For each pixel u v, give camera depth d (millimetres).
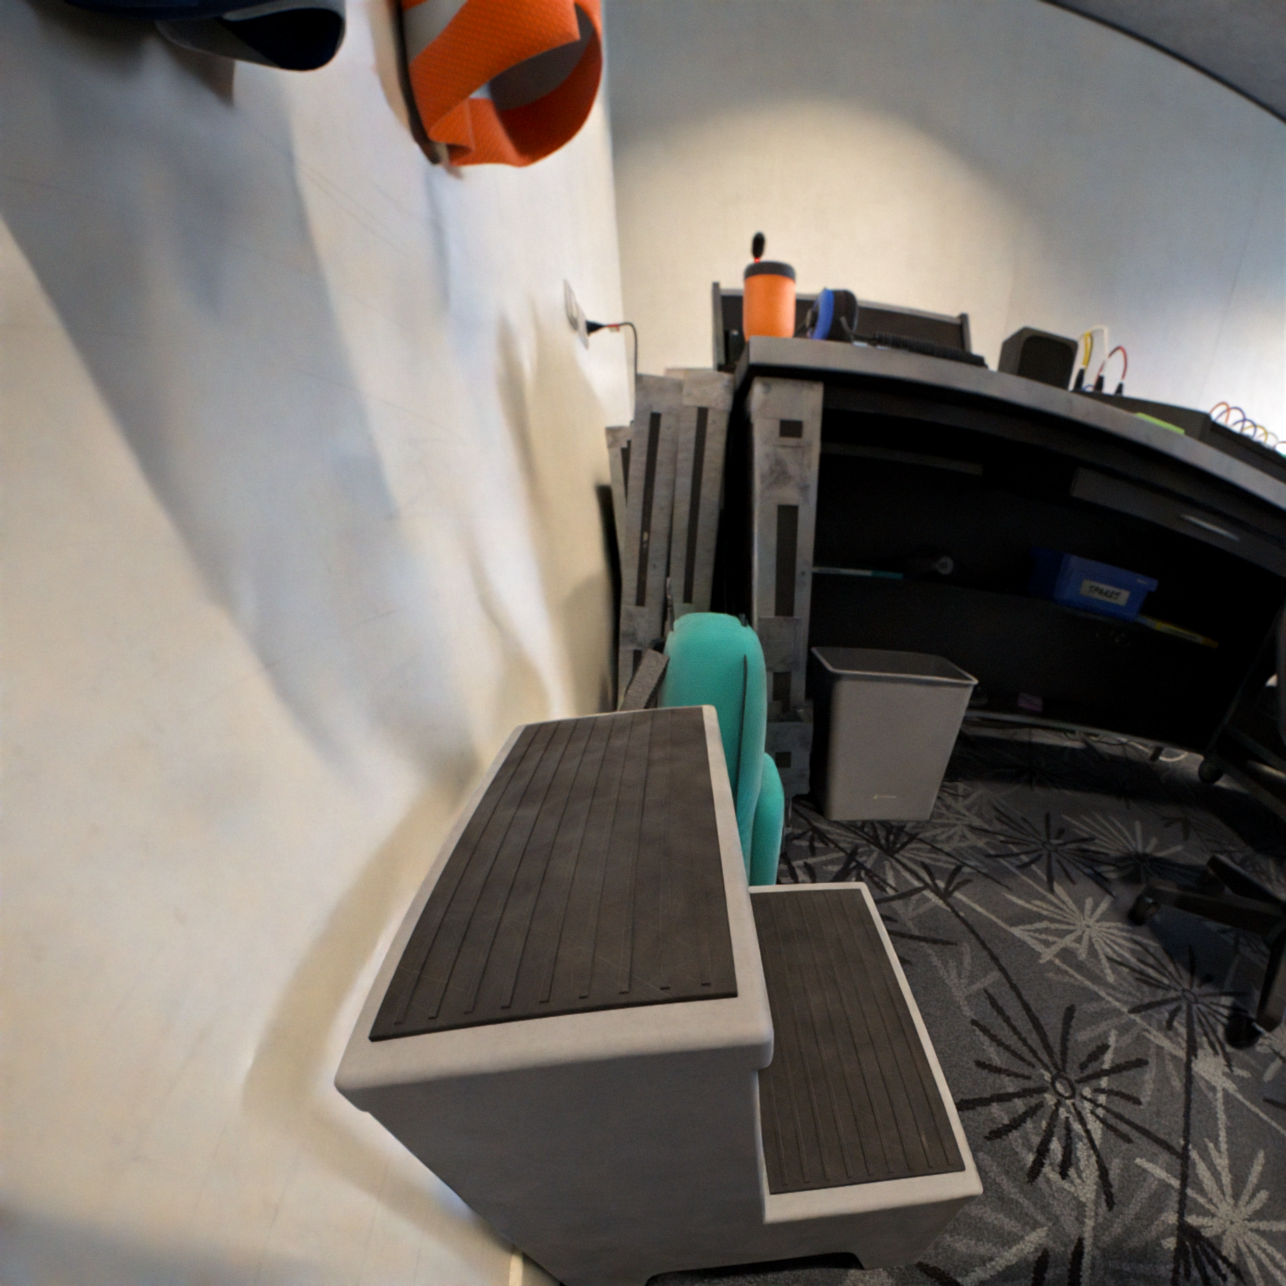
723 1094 215
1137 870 1008
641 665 489
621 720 357
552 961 199
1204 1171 607
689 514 559
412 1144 214
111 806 103
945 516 895
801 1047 434
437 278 161
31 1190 84
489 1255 392
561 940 207
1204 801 1318
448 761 349
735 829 266
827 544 951
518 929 212
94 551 68
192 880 141
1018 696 1249
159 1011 131
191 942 143
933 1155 385
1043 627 1131
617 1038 184
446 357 214
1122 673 1233
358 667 224
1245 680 995
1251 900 750
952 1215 409
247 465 109
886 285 997
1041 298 978
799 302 484
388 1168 273
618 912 218
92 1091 105
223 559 118
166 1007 134
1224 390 1150
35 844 80
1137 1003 770
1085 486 485
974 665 1233
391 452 198
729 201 696
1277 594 847
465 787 383
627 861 240
